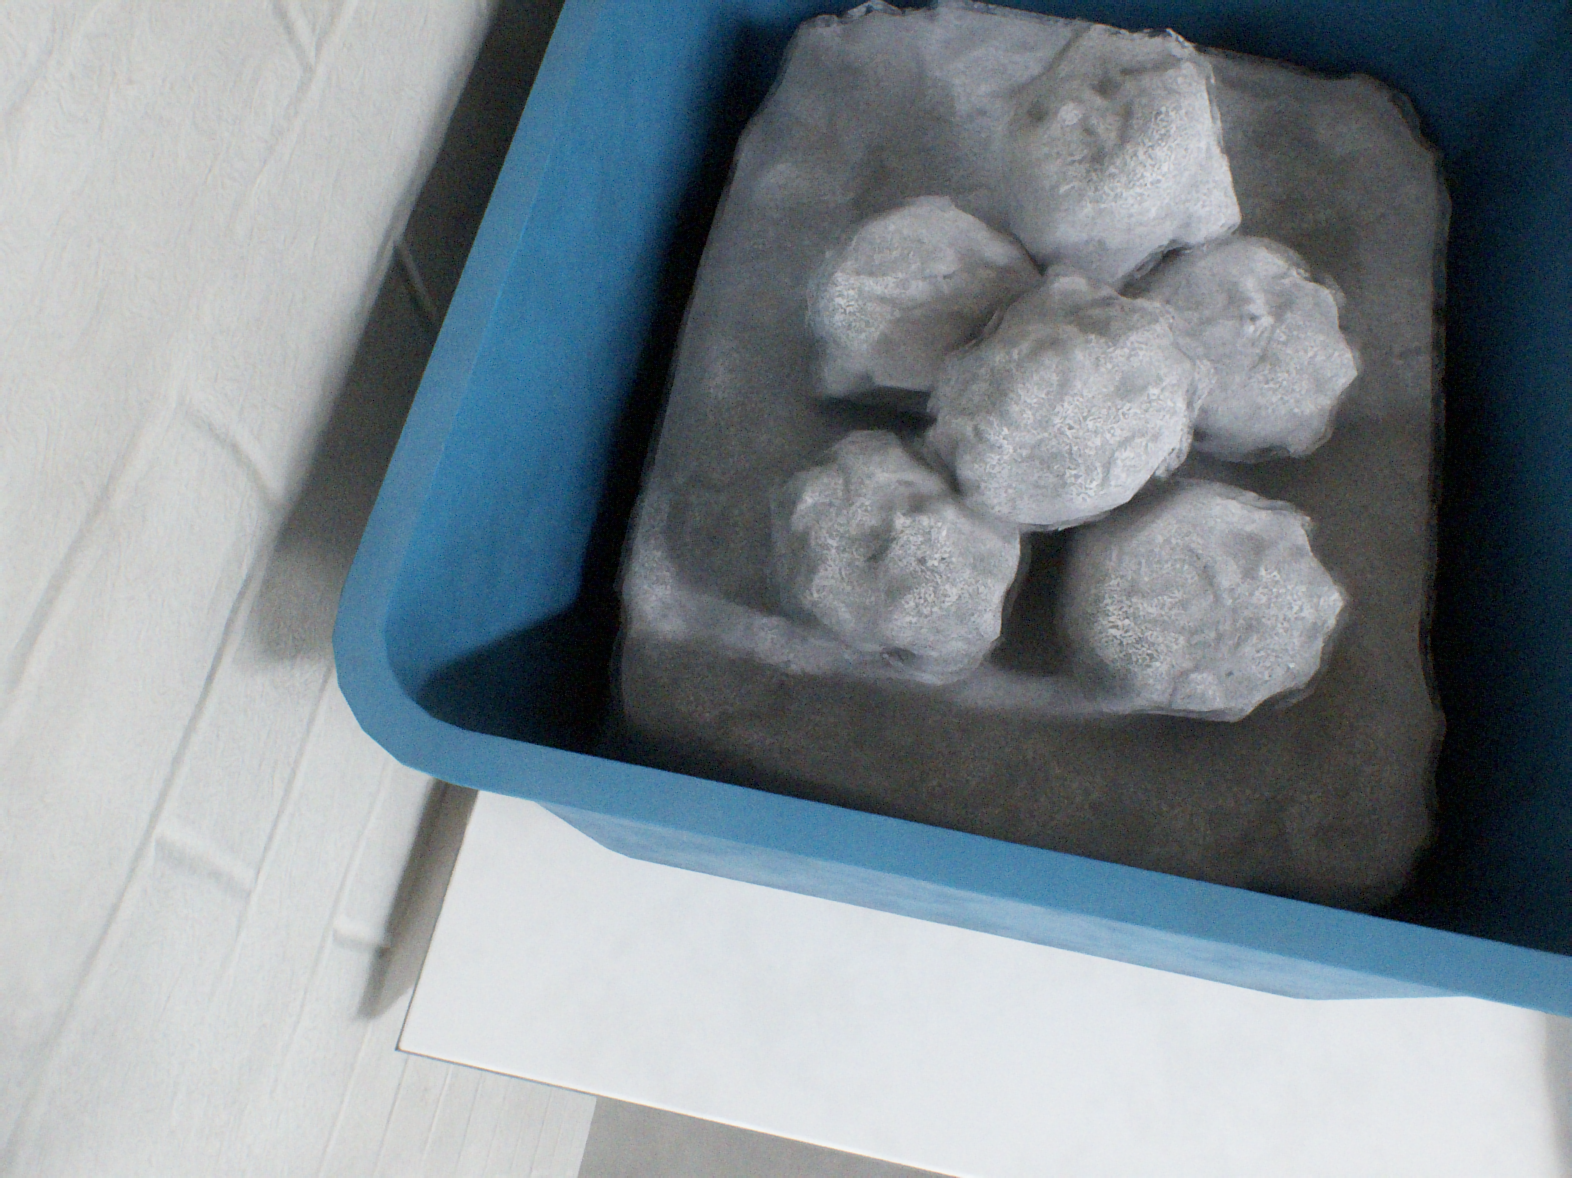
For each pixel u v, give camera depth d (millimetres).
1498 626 543
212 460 397
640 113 562
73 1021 380
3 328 300
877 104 645
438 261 537
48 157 304
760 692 528
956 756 514
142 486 364
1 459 308
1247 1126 561
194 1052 456
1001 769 511
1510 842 499
